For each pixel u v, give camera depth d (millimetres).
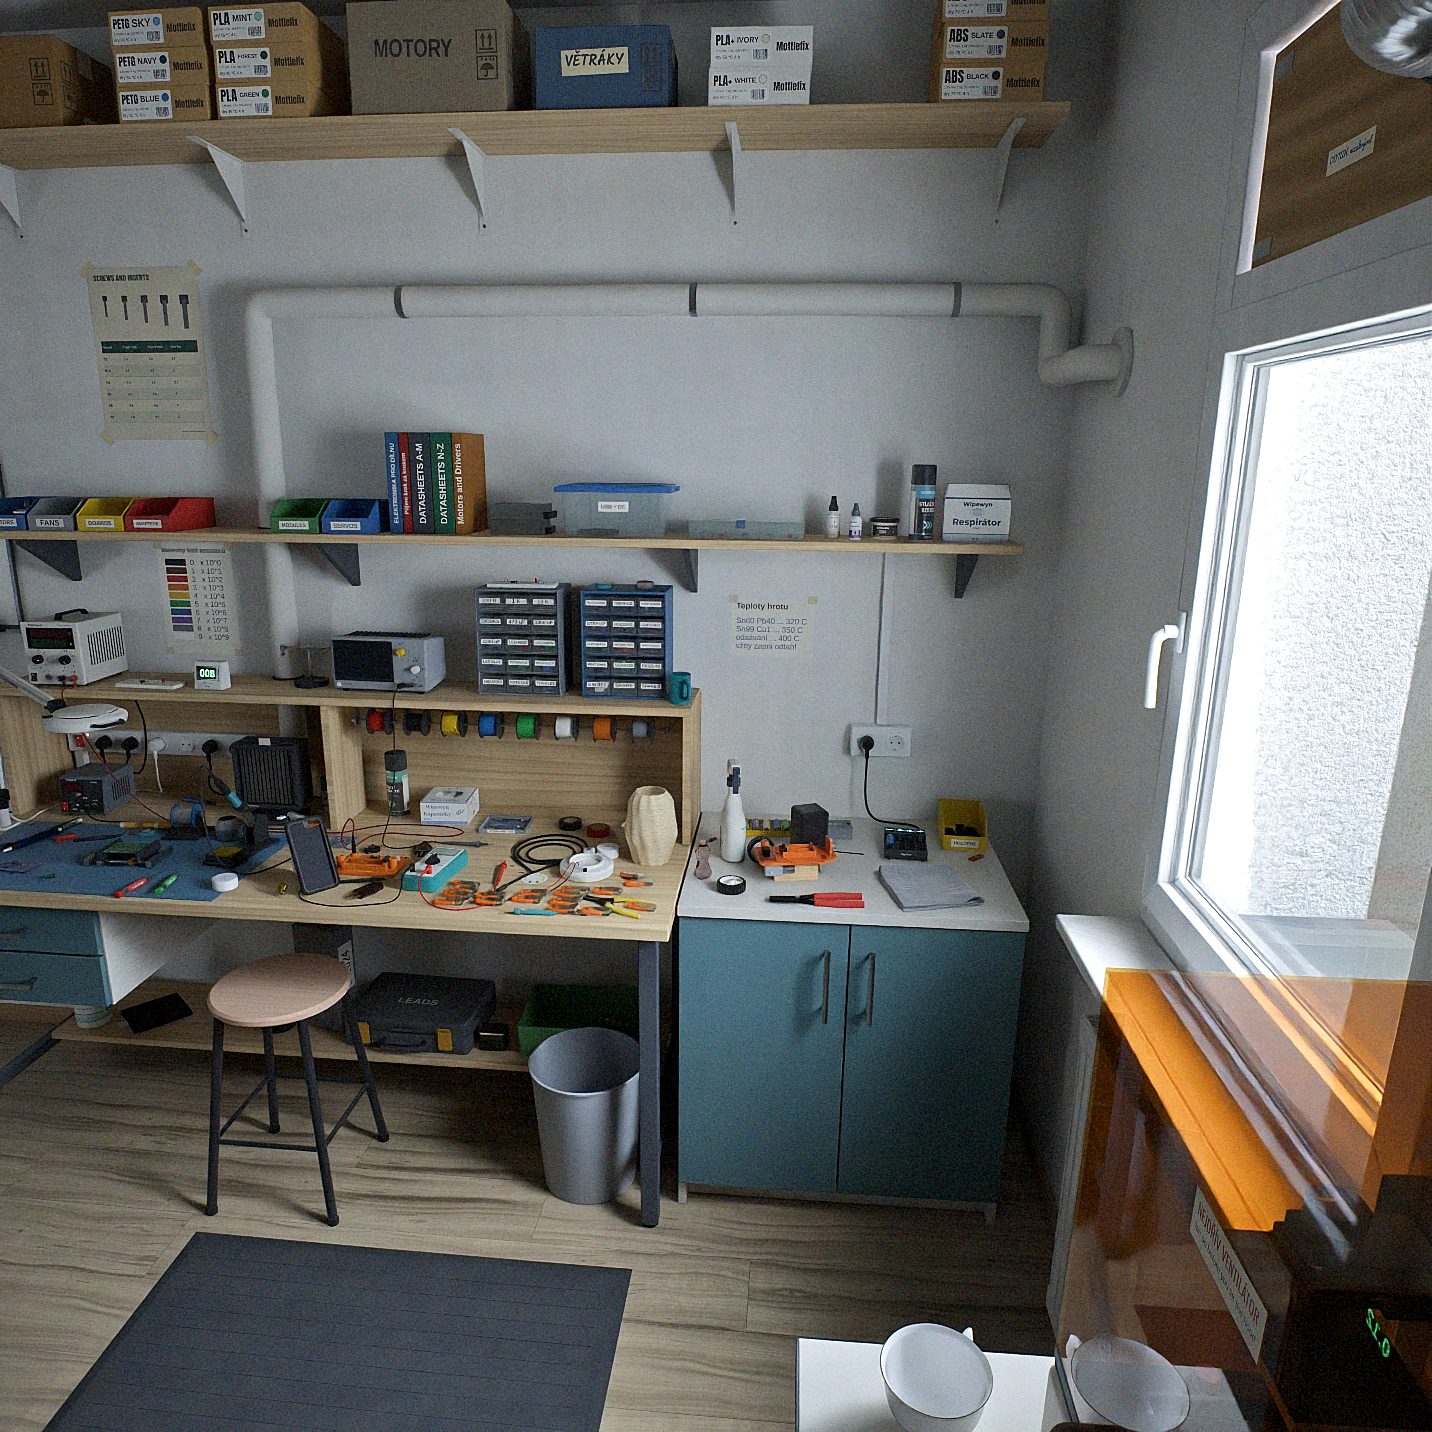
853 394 2398
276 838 2430
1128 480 1949
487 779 2706
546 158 2327
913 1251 2205
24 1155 2465
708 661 2591
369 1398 1835
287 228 2417
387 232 2399
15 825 2524
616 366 2430
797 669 2576
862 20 2199
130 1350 1922
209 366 2516
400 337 2458
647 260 2364
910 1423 829
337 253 2421
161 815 2614
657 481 2489
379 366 2479
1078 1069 1758
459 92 2085
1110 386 2039
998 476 2414
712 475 2474
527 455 2502
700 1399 1848
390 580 2613
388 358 2473
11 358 2556
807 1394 899
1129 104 1992
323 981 2306
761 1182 2288
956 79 1999
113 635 2607
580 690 2521
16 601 2708
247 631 2683
